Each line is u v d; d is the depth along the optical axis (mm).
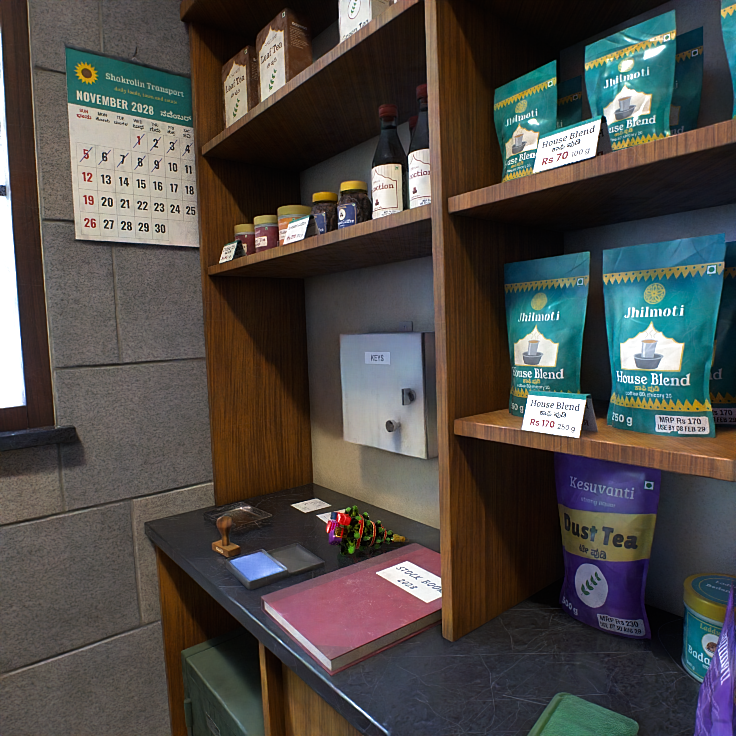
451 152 662
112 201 1135
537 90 638
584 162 518
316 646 664
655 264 553
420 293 1086
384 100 971
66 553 1108
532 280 671
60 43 1065
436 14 638
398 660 664
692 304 517
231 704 1016
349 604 764
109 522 1160
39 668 1080
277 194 1362
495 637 705
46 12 1046
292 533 1101
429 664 654
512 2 679
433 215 667
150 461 1213
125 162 1148
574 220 731
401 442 1041
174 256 1232
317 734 743
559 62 810
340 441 1347
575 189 558
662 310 537
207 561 977
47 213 1065
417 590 798
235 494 1317
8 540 1040
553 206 638
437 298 672
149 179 1182
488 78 703
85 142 1096
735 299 552
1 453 1029
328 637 683
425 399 993
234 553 991
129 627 1194
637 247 567
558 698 548
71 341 1102
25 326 1068
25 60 1048
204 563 969
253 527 1125
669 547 739
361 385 1127
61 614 1104
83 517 1127
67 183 1085
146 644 1219
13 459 1042
